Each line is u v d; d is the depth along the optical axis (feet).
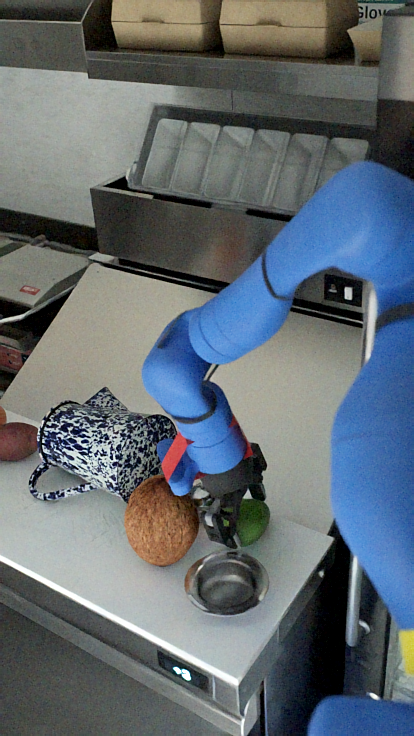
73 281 5.638
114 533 3.760
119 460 3.639
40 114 6.177
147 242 4.920
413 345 1.931
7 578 3.751
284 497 3.856
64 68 5.356
